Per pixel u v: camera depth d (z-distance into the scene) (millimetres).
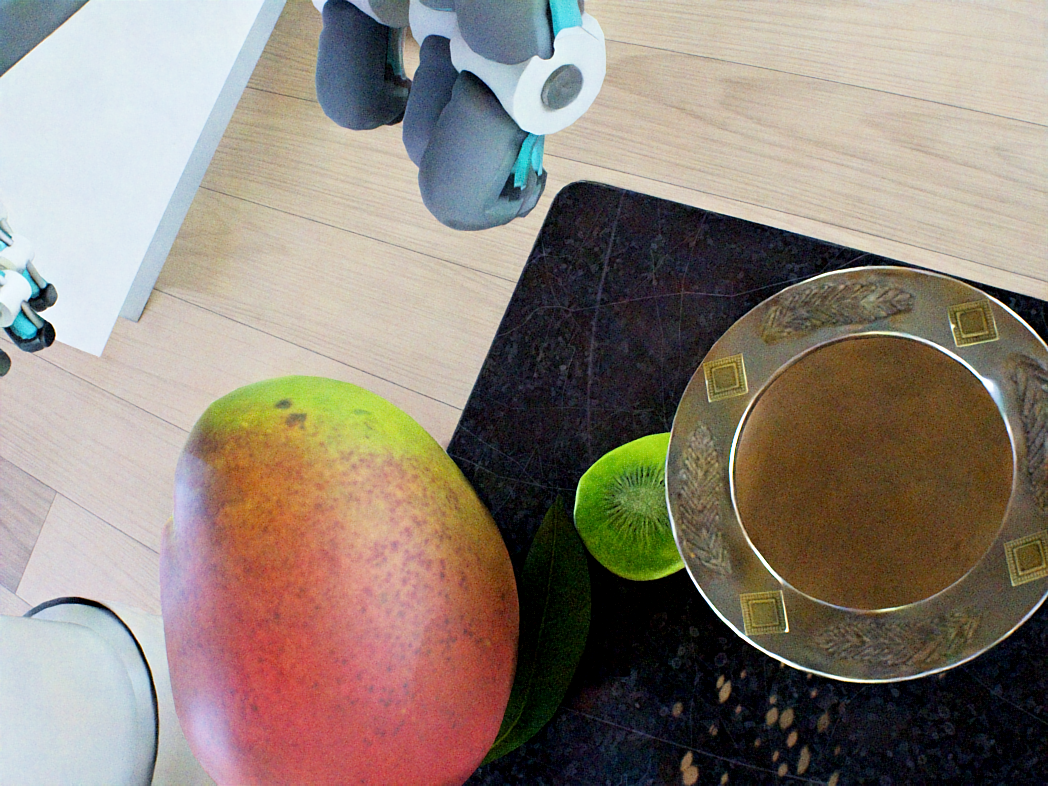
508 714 353
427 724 289
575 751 343
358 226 1408
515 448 379
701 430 242
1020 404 215
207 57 1421
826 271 347
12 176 1238
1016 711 290
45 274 1319
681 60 1263
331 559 281
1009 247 1047
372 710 281
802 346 238
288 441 292
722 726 325
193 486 294
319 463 289
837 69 1175
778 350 240
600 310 379
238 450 292
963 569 281
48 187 1284
